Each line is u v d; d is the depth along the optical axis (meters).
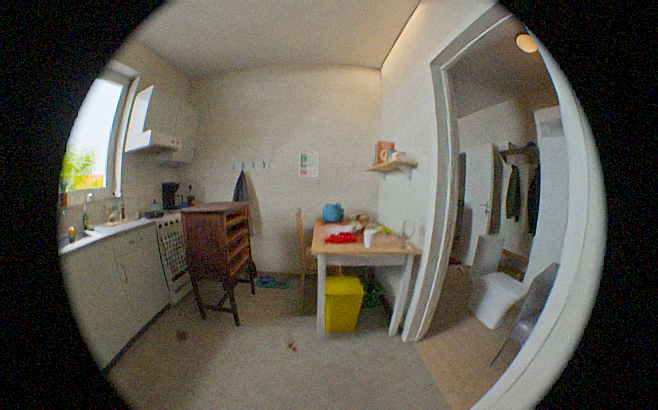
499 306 1.060
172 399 0.421
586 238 0.138
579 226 0.165
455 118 0.937
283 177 2.049
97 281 0.427
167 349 0.773
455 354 0.958
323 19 1.022
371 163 2.080
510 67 0.866
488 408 0.273
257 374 0.851
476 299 1.405
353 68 1.839
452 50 0.619
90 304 0.312
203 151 1.910
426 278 1.087
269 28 1.084
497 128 1.909
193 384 0.607
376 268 2.137
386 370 0.940
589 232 0.127
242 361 0.928
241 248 1.483
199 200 1.918
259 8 0.769
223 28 0.904
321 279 1.140
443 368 0.861
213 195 2.023
